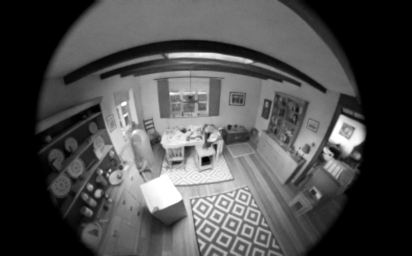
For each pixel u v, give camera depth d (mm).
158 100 2947
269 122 2731
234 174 2391
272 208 1365
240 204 1619
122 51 512
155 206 921
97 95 1032
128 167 1363
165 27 353
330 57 210
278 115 2315
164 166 2598
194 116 3430
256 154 3033
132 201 1160
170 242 934
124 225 739
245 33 392
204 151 2319
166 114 3196
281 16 159
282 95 2048
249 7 174
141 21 247
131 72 1625
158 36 452
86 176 643
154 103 3049
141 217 1224
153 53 593
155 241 901
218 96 3104
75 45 175
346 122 1771
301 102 1485
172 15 254
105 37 255
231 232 1106
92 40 221
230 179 2252
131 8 150
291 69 733
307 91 1397
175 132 2672
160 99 2938
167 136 2562
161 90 2786
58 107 401
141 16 213
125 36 330
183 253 786
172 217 1159
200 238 1041
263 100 3189
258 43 486
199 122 3567
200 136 2538
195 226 1252
